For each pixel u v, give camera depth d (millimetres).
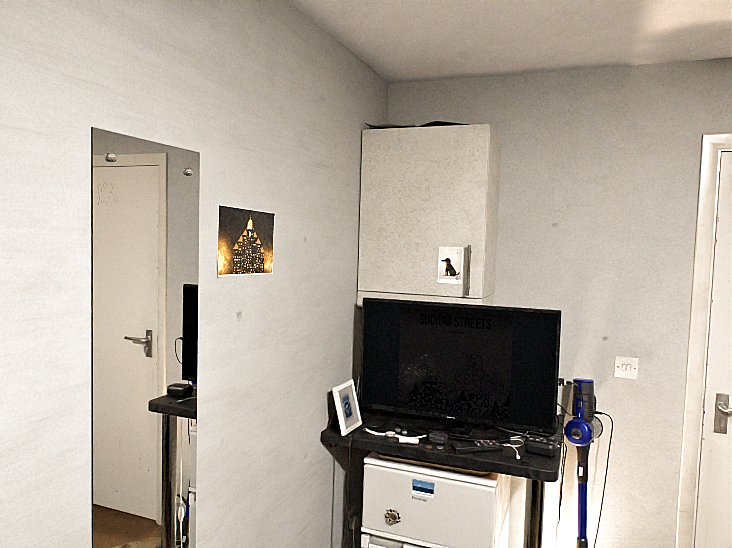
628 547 2218
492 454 1833
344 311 2151
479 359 1978
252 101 1493
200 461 1361
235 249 1452
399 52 2067
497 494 1887
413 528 1929
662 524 2169
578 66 2168
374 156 2197
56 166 951
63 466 994
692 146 2073
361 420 2106
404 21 1772
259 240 1559
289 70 1668
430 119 2428
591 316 2228
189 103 1259
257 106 1517
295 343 1790
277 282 1664
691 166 2077
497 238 2348
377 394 2125
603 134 2181
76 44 976
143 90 1127
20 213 894
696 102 2061
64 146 963
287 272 1718
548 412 1900
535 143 2275
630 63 2114
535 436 1896
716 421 2085
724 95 2028
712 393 2091
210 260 1358
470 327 1985
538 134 2269
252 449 1580
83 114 996
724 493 2092
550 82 2243
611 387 2213
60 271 968
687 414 2107
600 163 2190
